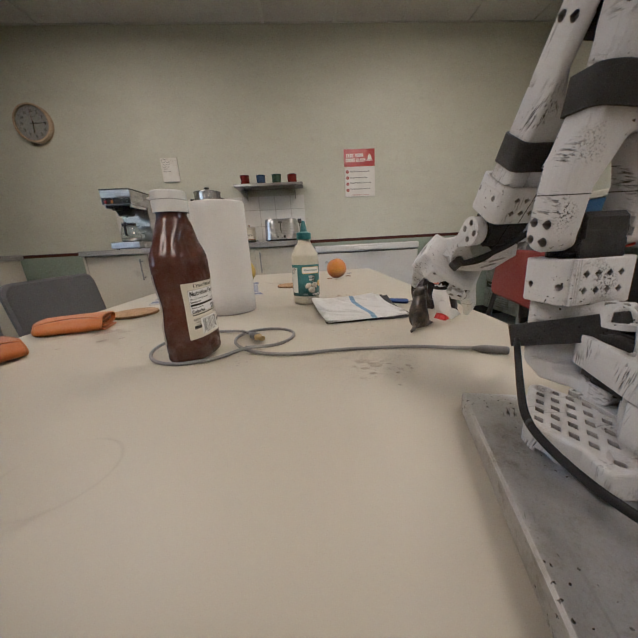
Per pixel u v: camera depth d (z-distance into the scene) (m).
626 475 0.131
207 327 0.387
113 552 0.143
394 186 2.977
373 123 2.814
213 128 2.719
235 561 0.135
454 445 0.202
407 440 0.210
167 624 0.114
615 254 0.180
